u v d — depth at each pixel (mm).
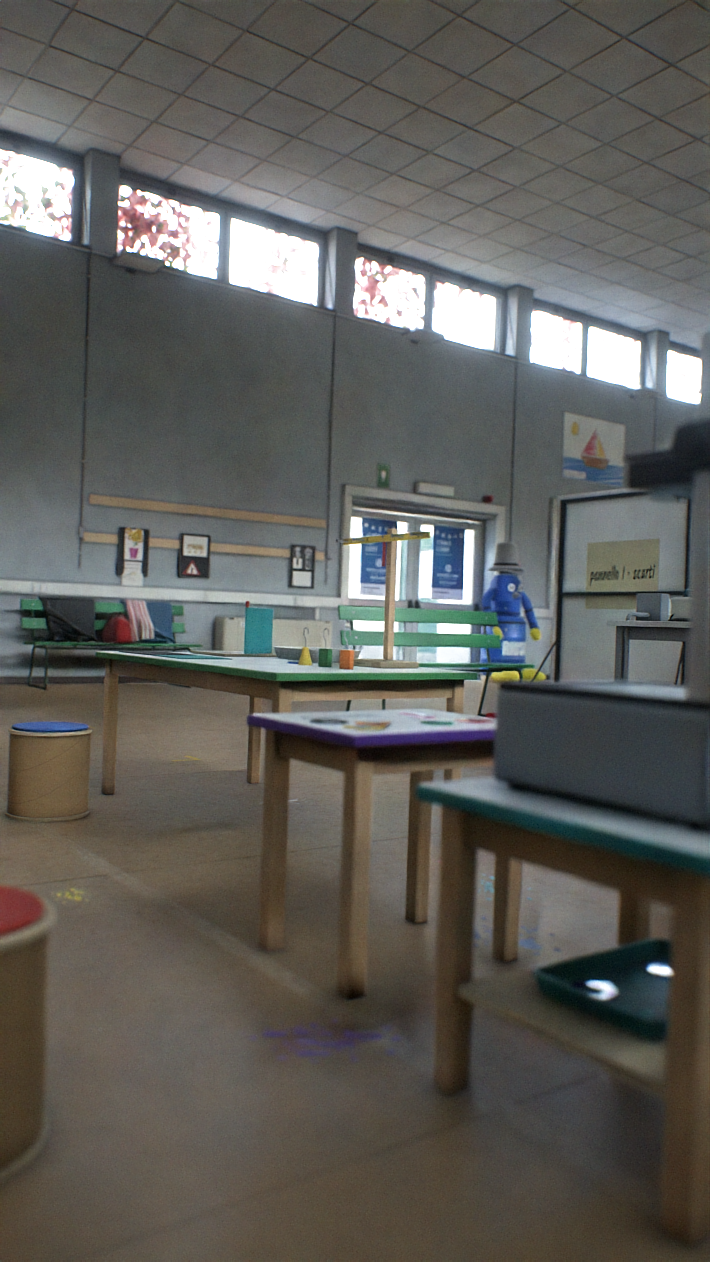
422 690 3043
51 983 1842
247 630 3674
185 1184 1203
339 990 1832
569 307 14086
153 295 10192
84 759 3372
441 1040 1469
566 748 1360
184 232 11003
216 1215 1143
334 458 11558
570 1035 1277
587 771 1328
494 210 10906
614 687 1474
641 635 4343
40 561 9579
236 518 10788
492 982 1459
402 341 12102
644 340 15138
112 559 10005
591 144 9358
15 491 9423
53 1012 1708
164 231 10935
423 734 1859
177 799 3755
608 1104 1444
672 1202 1129
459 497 12707
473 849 1468
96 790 3889
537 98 8580
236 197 10803
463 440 12722
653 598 4467
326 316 11443
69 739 3307
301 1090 1455
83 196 9936
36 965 1247
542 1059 1588
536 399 13476
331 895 2503
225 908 2359
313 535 11414
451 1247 1098
